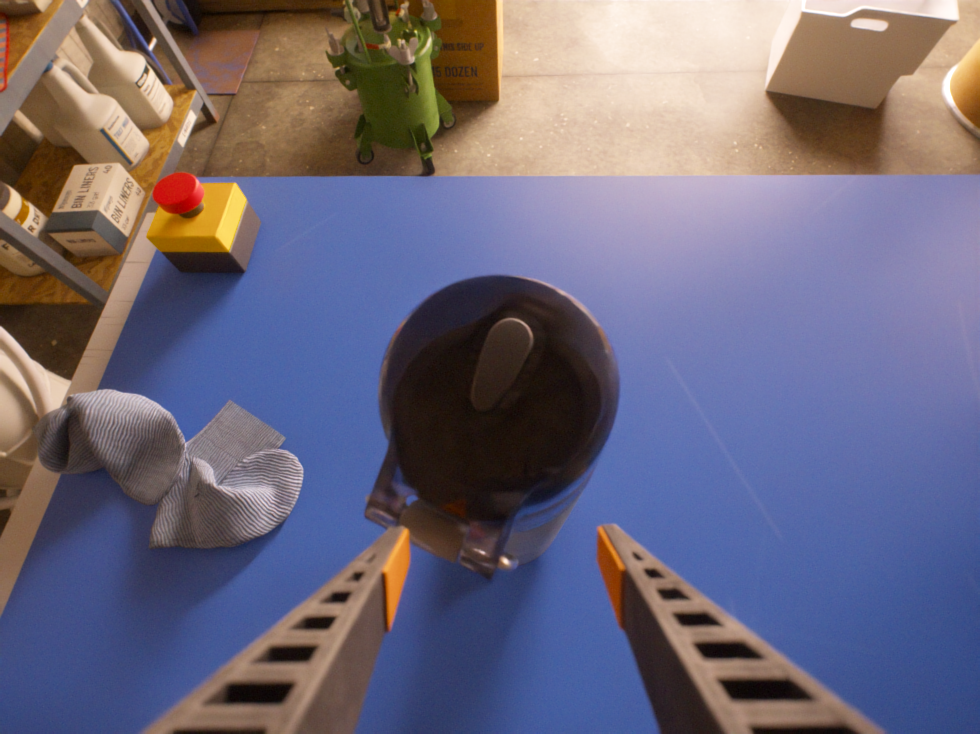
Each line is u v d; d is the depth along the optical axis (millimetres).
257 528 368
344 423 412
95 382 441
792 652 329
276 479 389
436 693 326
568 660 331
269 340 451
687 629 80
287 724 61
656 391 415
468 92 1777
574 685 325
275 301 469
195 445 404
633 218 498
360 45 1347
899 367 416
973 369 413
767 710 62
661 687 82
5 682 338
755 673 69
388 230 503
